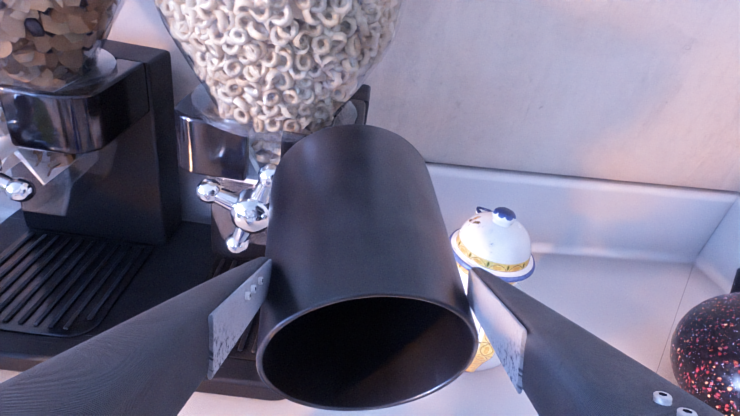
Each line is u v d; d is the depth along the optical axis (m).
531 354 0.109
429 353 0.207
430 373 0.201
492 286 0.150
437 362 0.201
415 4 0.457
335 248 0.162
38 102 0.301
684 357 0.420
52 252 0.434
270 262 0.174
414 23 0.466
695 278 0.620
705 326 0.415
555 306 0.526
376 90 0.499
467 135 0.540
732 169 0.607
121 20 0.438
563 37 0.490
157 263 0.447
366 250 0.160
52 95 0.299
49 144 0.316
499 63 0.498
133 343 0.092
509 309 0.129
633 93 0.534
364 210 0.175
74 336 0.365
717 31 0.505
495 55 0.493
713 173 0.607
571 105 0.533
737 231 0.603
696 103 0.549
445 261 0.174
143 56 0.385
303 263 0.163
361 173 0.191
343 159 0.198
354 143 0.206
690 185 0.614
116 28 0.441
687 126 0.565
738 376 0.378
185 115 0.306
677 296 0.580
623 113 0.546
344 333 0.226
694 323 0.428
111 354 0.086
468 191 0.558
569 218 0.597
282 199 0.200
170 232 0.477
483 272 0.168
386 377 0.210
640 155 0.580
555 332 0.109
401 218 0.176
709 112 0.558
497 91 0.514
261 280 0.156
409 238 0.169
